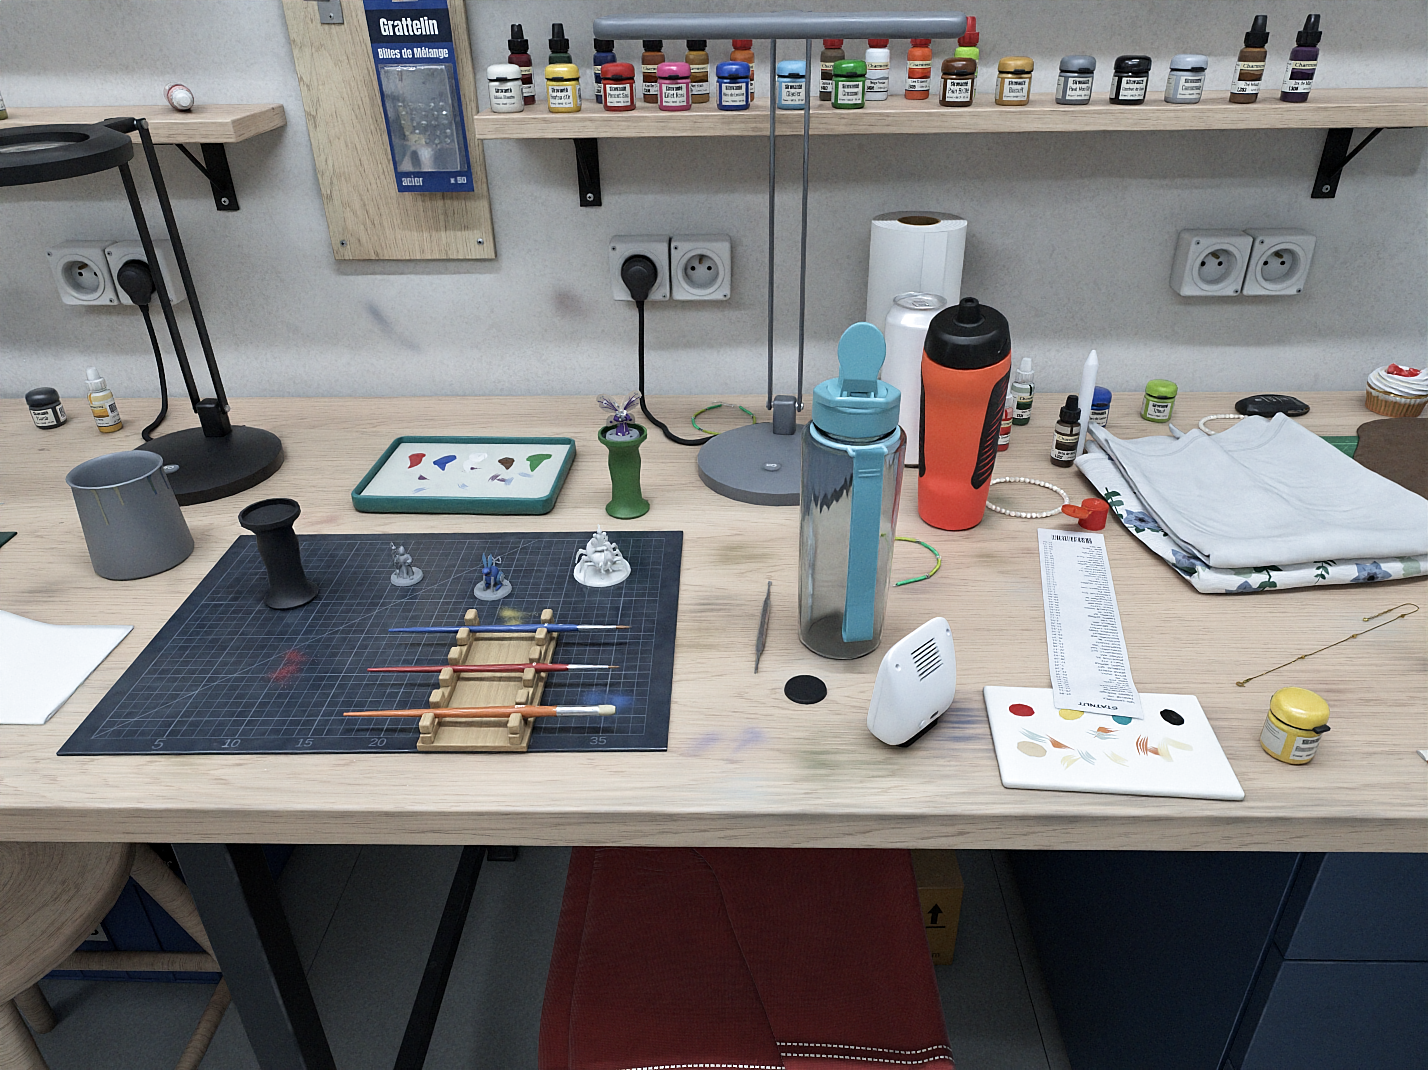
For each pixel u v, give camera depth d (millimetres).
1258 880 750
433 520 972
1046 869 1282
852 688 738
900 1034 805
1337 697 720
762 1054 791
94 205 1158
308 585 850
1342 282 1166
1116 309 1189
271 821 649
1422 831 628
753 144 1108
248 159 1129
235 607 839
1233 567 825
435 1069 1280
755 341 1219
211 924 745
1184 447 1021
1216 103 972
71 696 744
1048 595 840
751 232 1155
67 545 941
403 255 1166
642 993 837
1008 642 784
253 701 731
